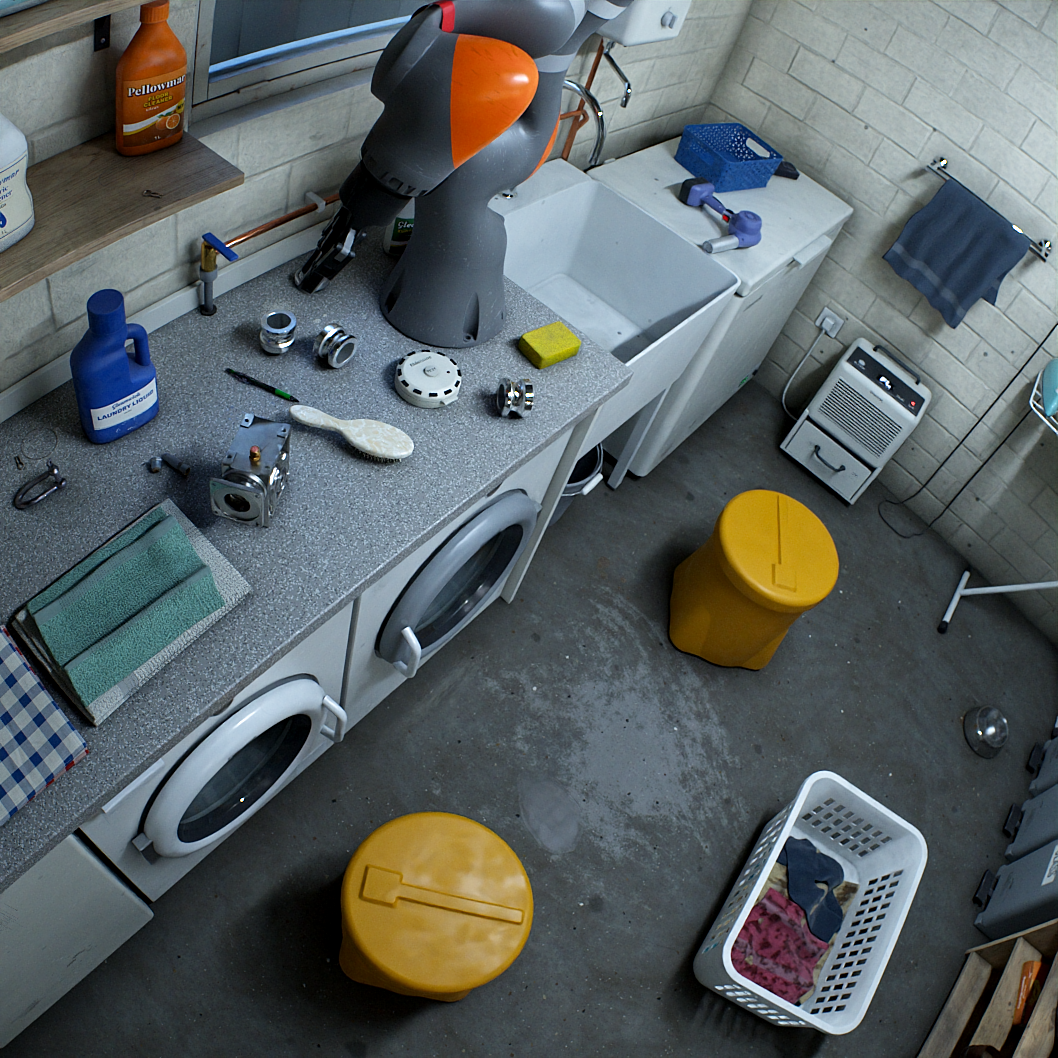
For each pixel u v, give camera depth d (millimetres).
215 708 1047
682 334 1846
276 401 1334
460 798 1954
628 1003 1749
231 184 979
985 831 2250
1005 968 1740
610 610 2373
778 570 2072
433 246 1366
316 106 1300
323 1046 1523
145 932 1553
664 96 2295
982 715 2490
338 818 1846
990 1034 1605
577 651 2271
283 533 1200
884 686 2471
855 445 2685
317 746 1829
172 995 1489
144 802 1195
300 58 1239
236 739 1245
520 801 1989
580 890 1892
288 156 1342
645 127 2357
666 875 1964
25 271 797
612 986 1766
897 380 2564
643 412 2350
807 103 2351
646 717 2209
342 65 1331
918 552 2854
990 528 2764
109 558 1041
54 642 973
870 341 2712
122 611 1032
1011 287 2250
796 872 1958
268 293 1472
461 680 2135
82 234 851
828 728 2331
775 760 2228
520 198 1920
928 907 2059
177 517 1139
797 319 2858
